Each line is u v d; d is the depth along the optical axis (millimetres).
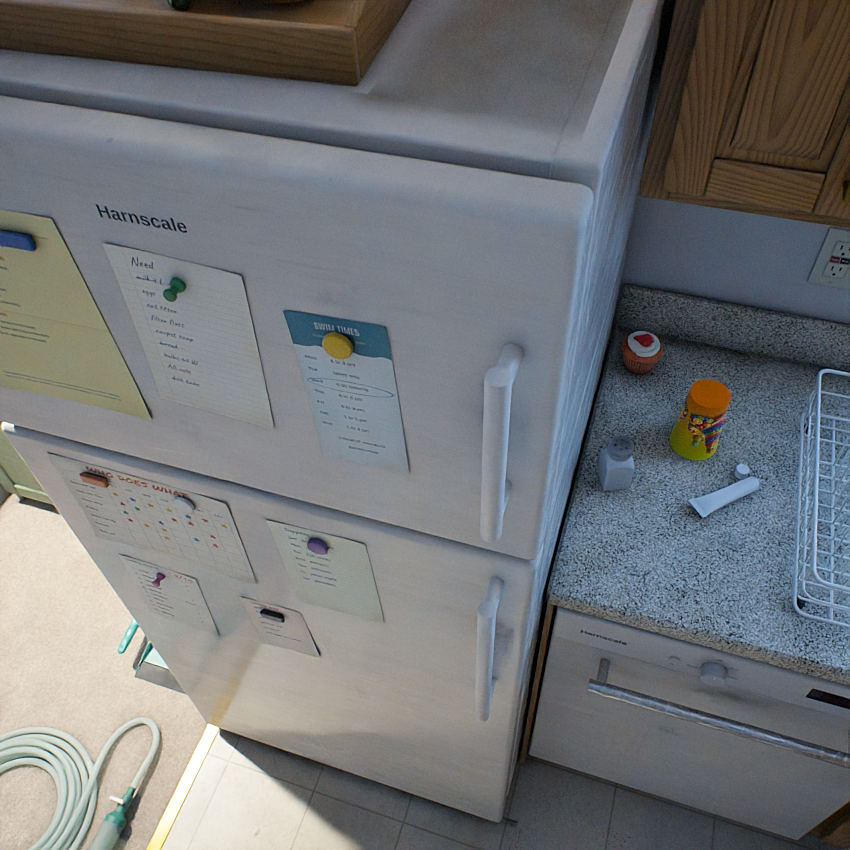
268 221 647
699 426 1313
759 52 842
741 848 1807
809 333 1449
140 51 704
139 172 652
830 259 1341
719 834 1827
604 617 1223
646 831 1836
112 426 988
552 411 713
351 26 648
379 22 698
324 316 711
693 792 1697
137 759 1978
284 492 976
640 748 1608
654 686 1382
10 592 2287
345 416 813
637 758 1653
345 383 773
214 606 1347
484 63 693
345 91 671
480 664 1026
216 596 1309
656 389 1477
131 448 1016
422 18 753
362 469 881
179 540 1183
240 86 682
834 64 828
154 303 775
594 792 1893
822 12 797
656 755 1609
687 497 1323
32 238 758
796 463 1359
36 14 703
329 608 1193
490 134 621
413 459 835
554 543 1234
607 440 1405
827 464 1356
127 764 1971
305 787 1922
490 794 1661
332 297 690
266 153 622
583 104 644
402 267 639
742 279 1432
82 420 1001
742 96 887
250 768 1955
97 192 685
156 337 815
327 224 630
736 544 1264
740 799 1643
